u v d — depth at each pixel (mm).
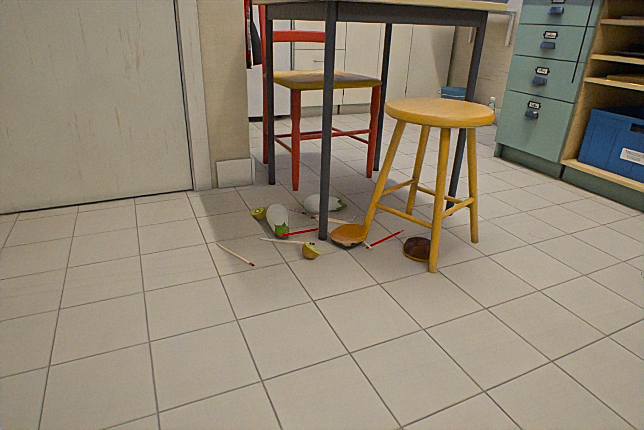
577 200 1754
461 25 1249
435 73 3335
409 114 1088
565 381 840
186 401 774
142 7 1376
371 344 930
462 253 1312
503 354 910
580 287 1154
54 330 935
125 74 1438
